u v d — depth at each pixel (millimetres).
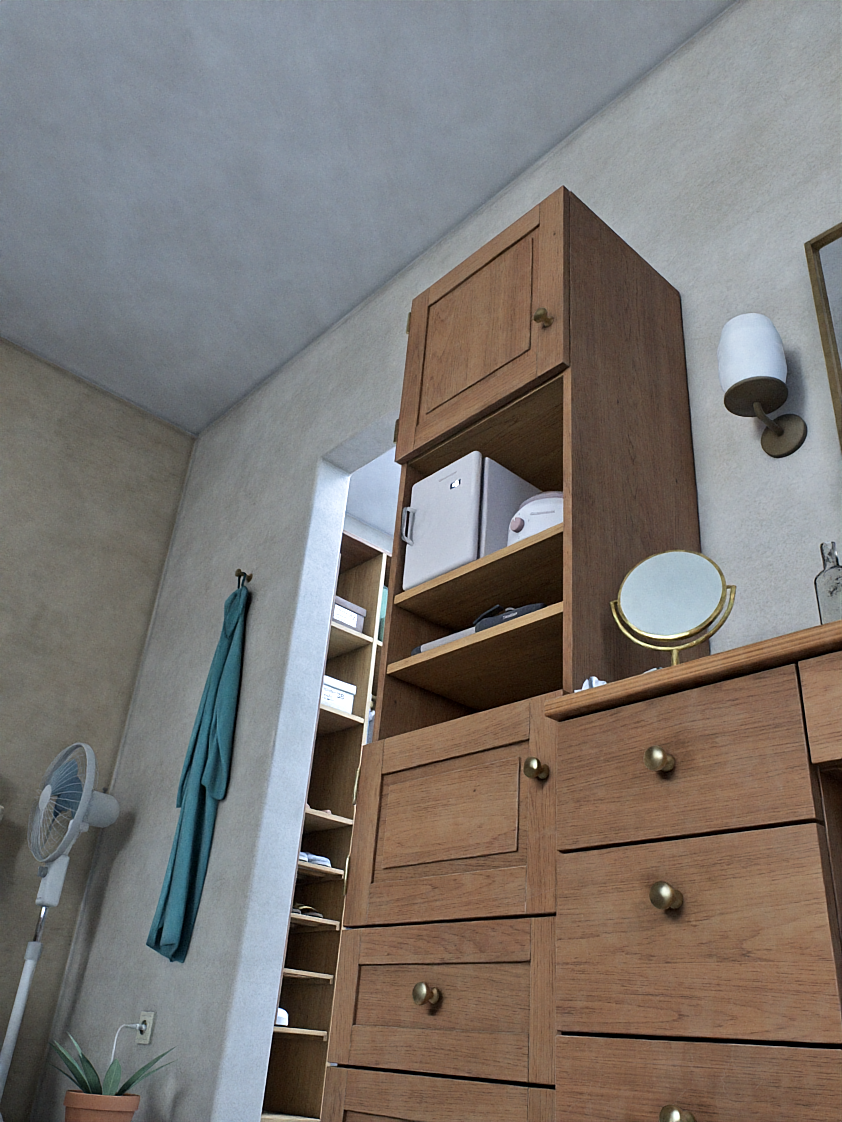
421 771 1529
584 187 2615
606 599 1505
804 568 1607
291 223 3146
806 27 2157
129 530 3903
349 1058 1388
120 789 3431
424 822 1468
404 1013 1348
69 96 2783
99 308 3588
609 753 1195
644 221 2341
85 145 2932
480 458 1816
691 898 1030
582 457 1597
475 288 2006
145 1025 2635
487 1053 1201
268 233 3192
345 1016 1430
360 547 4056
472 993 1267
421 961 1353
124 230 3230
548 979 1174
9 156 2992
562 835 1202
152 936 2692
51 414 3827
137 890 3020
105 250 3319
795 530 1651
